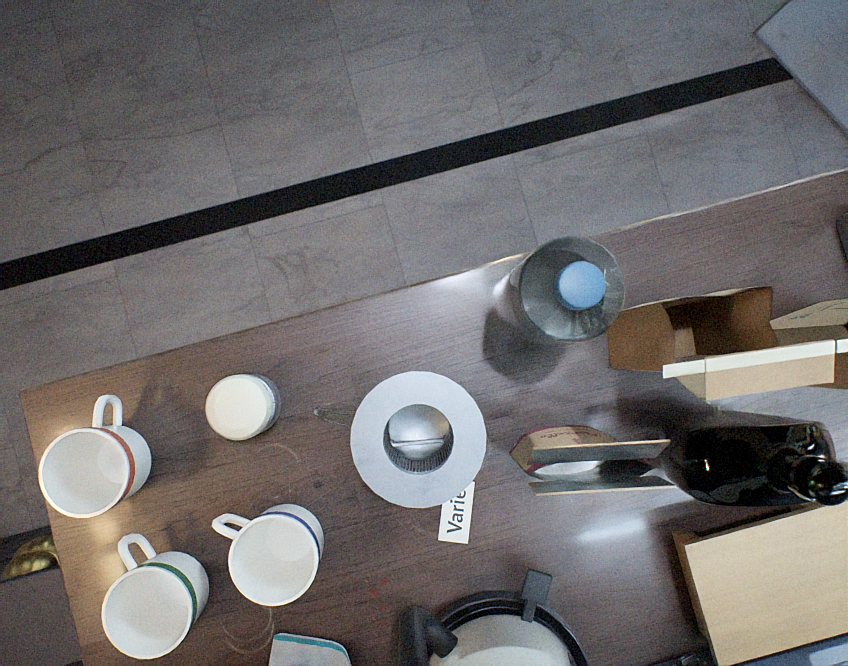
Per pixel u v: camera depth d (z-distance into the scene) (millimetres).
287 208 1606
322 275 1598
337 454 685
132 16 1629
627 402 687
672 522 681
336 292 1596
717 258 694
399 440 657
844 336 531
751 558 618
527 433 681
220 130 1615
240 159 1612
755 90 1619
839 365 555
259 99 1619
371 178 1609
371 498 683
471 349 690
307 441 685
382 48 1625
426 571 679
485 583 678
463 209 1605
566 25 1627
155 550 680
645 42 1625
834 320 545
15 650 798
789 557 618
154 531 681
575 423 686
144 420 687
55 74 1623
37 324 1593
